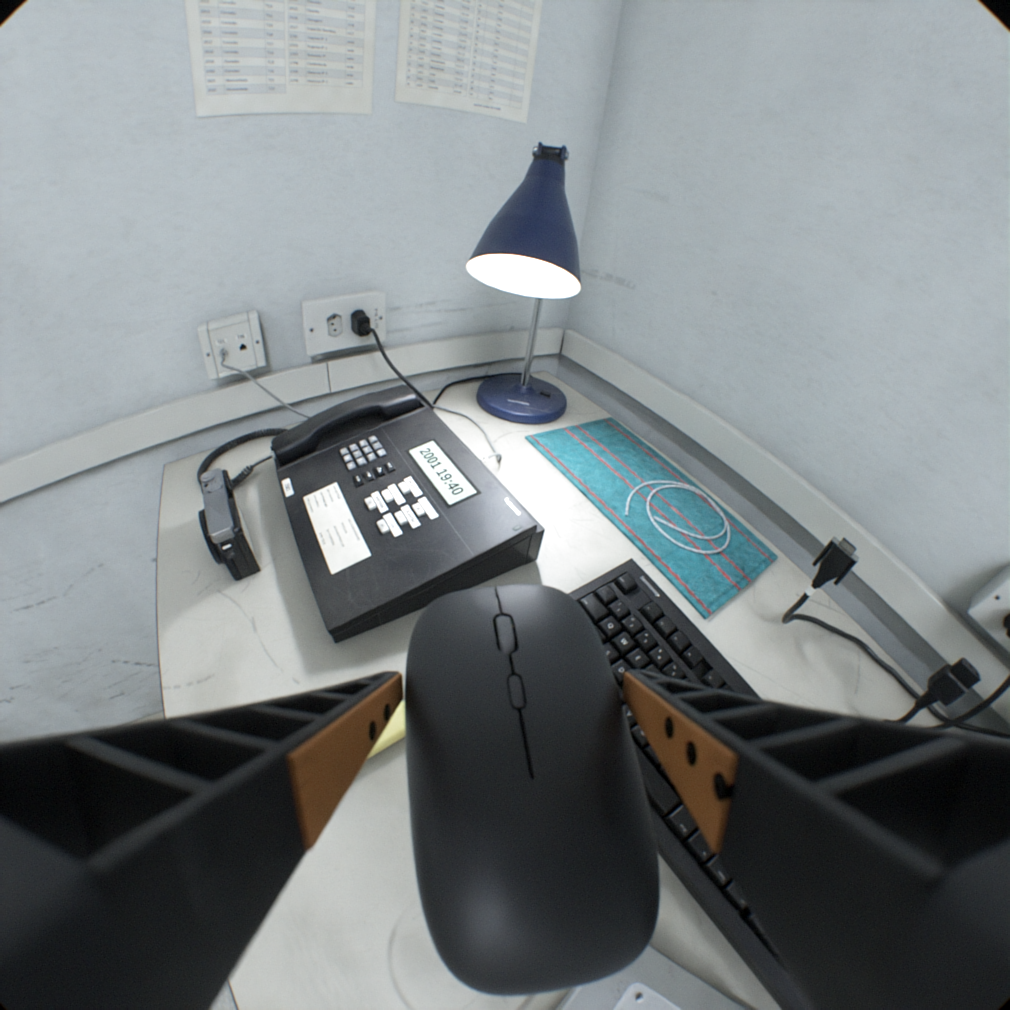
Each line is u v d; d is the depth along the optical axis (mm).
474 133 426
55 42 137
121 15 152
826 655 358
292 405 568
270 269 421
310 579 341
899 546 364
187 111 244
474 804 69
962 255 215
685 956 166
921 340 281
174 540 378
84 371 341
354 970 151
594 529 469
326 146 352
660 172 459
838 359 372
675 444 644
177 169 278
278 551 391
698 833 214
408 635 345
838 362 374
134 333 360
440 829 67
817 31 210
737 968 156
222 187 320
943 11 126
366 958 158
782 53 249
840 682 332
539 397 644
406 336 605
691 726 57
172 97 226
